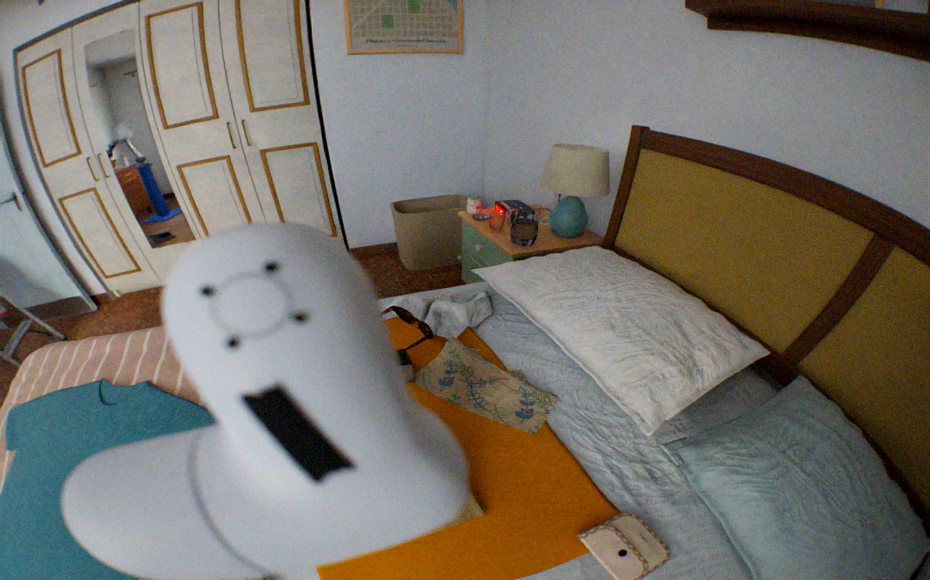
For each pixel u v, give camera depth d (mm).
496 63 1407
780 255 555
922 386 225
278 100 1356
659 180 821
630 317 615
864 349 377
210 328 82
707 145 631
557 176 975
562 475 455
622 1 632
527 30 1087
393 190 1877
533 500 420
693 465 377
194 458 86
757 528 238
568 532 363
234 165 1511
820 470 256
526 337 766
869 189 338
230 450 86
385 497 83
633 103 832
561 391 620
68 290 1447
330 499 78
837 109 326
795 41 309
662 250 891
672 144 724
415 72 1435
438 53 1387
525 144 1465
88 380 569
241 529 68
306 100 1397
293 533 72
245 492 76
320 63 1276
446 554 344
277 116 1414
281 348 84
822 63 290
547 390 624
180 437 96
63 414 461
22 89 690
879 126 256
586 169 923
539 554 334
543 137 1320
